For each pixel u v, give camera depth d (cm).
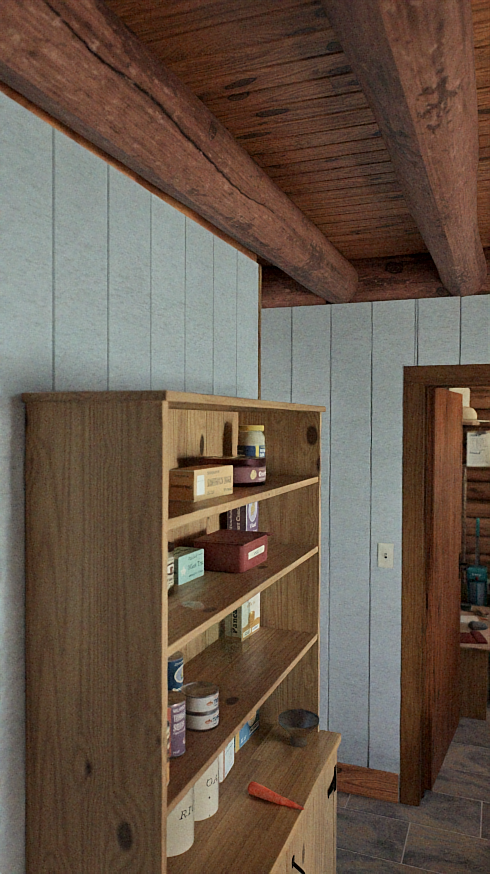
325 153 197.6
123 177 156.9
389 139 144.7
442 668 350.0
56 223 133.4
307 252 243.8
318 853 194.4
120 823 118.3
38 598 124.2
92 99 123.0
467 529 548.1
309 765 195.5
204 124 155.4
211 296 205.5
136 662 116.5
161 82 136.4
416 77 112.5
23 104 125.2
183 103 145.8
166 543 115.5
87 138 137.9
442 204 180.6
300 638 210.6
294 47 142.0
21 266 123.8
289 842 162.4
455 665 387.2
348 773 325.5
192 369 193.4
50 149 131.3
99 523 119.0
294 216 221.1
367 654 323.1
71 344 138.5
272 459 220.7
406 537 314.8
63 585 122.1
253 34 137.3
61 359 135.4
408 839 289.8
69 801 122.3
